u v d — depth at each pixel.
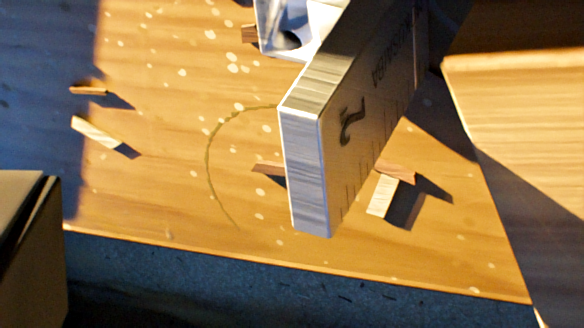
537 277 0.231
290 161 0.216
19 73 0.321
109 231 0.352
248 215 0.319
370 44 0.220
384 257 0.307
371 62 0.222
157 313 1.982
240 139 0.300
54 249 0.135
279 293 1.797
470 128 0.213
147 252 1.875
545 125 0.205
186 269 1.860
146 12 0.284
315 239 0.314
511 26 0.206
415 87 0.252
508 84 0.203
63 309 0.140
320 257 0.318
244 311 1.869
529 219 0.222
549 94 0.200
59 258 0.138
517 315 1.602
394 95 0.239
